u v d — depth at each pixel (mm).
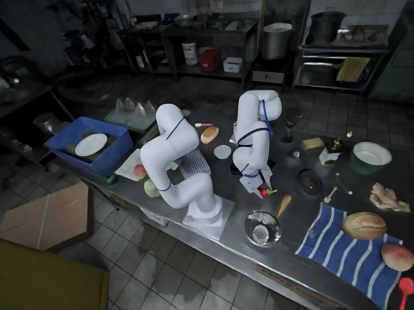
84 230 1681
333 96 2563
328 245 698
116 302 1376
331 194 763
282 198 848
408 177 824
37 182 2329
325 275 642
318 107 2460
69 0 4020
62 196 1983
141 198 962
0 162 2716
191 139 496
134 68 3825
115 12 3719
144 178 1046
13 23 3923
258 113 684
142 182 1030
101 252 1635
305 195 841
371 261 648
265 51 2559
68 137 1297
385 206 740
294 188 871
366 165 817
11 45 3982
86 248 1679
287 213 800
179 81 3545
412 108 2198
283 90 2735
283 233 750
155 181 515
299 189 864
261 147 608
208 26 2782
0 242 833
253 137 624
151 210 908
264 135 618
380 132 2037
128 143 1189
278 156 1007
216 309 1265
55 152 1180
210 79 3412
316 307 1049
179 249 1554
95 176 1113
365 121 2175
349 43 2071
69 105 3577
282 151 1025
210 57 3016
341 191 828
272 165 959
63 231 1708
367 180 843
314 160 955
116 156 1130
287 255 698
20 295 842
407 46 1840
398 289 592
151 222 1534
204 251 1329
